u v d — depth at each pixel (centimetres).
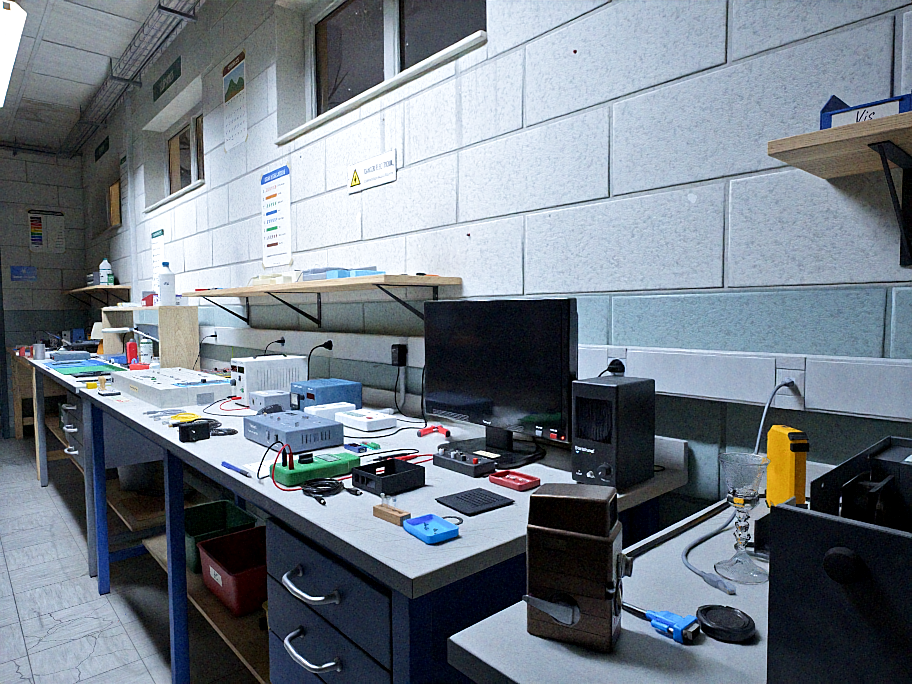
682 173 115.2
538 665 53.1
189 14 302.0
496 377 125.8
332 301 222.7
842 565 40.1
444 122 168.7
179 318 312.0
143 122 413.7
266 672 166.3
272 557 109.6
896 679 38.8
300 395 177.0
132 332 429.6
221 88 298.6
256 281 216.2
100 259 548.8
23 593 253.2
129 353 356.6
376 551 78.4
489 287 157.5
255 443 143.2
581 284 134.7
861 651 40.3
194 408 195.9
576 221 135.0
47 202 582.0
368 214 200.6
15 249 566.4
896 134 71.6
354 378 212.2
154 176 423.7
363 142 201.1
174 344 310.8
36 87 428.0
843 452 96.4
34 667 200.2
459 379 135.0
